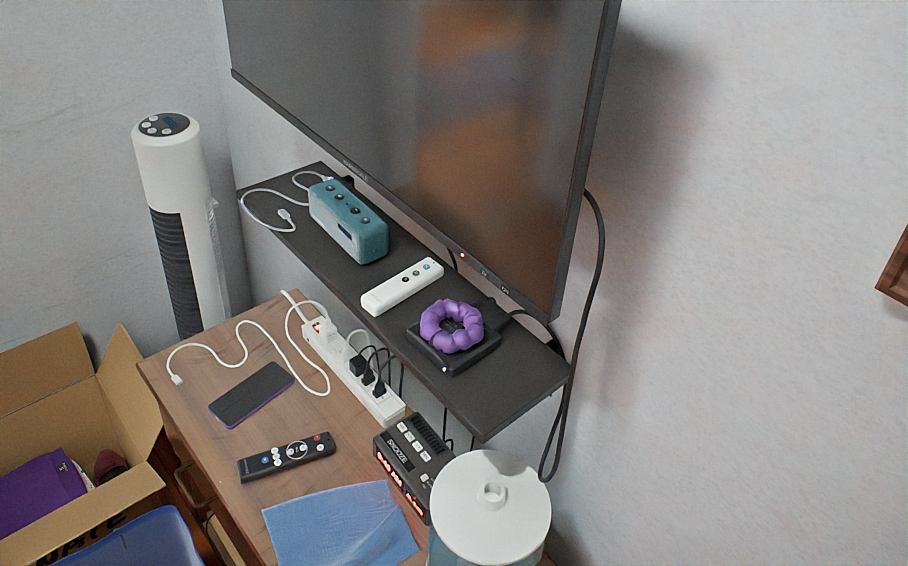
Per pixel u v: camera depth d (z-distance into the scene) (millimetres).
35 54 1436
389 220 1240
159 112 1667
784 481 815
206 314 1731
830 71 620
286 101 1075
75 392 1791
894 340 659
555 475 1182
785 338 749
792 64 644
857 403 710
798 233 696
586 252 936
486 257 811
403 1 764
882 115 600
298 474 1258
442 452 1241
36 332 1727
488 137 732
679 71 735
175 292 1693
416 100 810
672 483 965
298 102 1045
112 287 1807
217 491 1226
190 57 1653
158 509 1428
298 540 1160
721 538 928
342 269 1129
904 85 579
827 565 809
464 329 970
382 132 892
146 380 1408
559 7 600
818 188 665
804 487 796
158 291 1905
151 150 1456
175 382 1398
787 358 755
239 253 2024
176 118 1517
